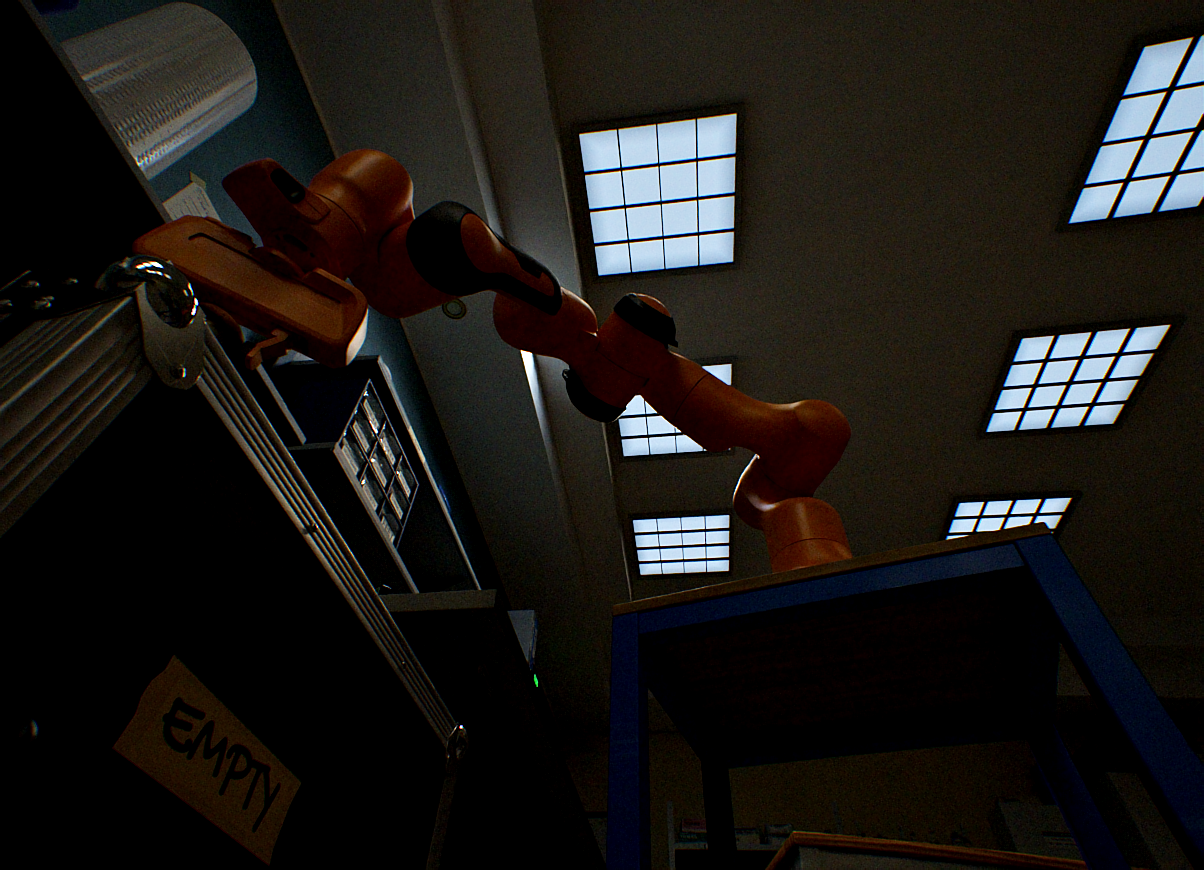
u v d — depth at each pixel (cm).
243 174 62.9
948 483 353.7
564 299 97.1
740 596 71.2
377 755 56.3
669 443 339.4
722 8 211.9
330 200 67.7
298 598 46.2
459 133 201.6
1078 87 225.8
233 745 39.0
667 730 482.4
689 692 87.6
